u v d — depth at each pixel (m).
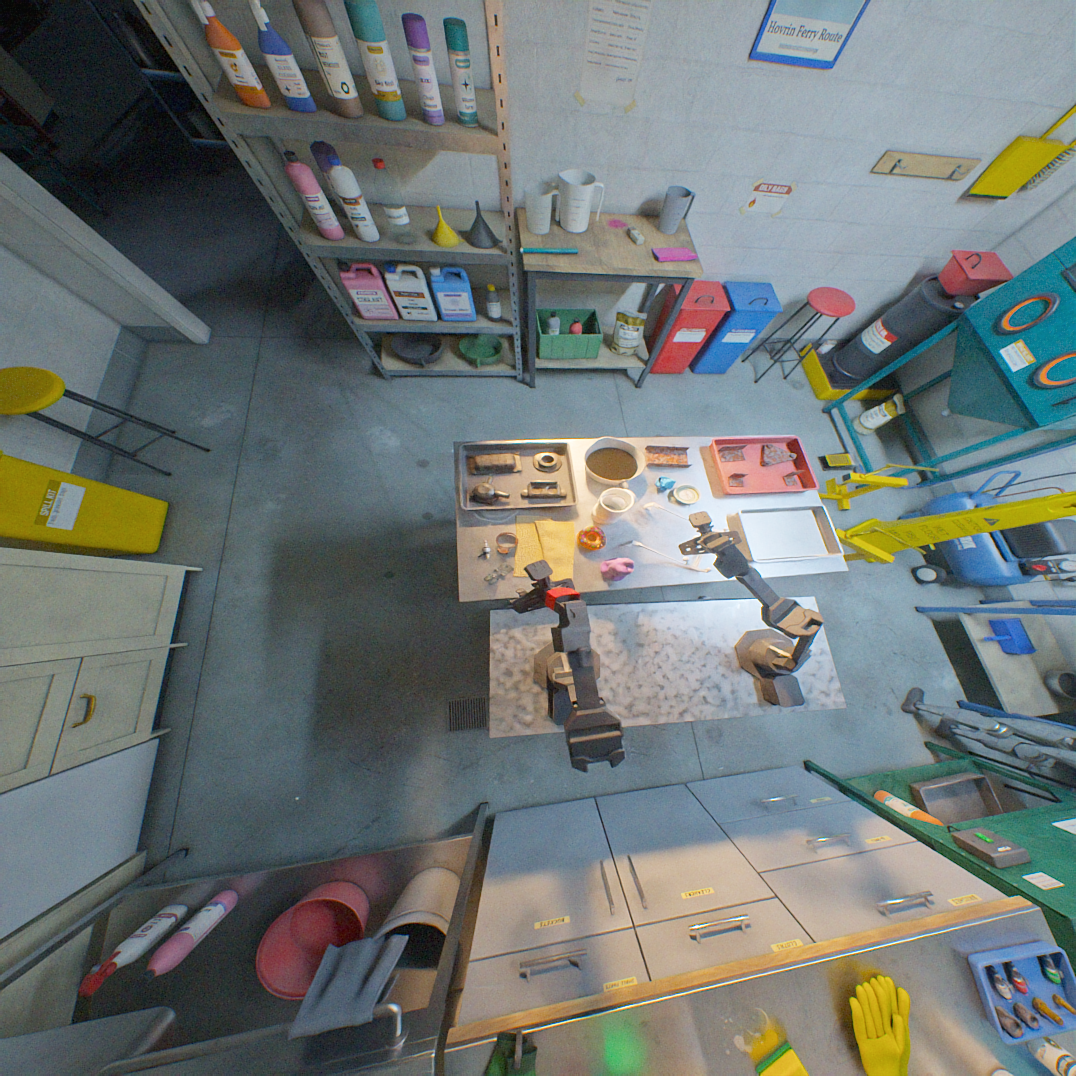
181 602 1.640
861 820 1.222
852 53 1.166
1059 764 1.841
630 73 1.170
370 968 0.787
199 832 1.394
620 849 1.177
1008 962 0.793
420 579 1.807
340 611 1.716
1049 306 1.380
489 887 1.063
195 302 2.223
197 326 2.073
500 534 1.010
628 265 1.484
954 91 1.280
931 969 0.786
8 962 0.997
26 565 1.104
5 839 1.014
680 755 1.666
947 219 1.748
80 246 1.545
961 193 1.631
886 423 2.508
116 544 1.542
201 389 2.029
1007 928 0.827
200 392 2.022
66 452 1.667
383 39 0.914
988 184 1.560
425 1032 0.699
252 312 2.244
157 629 1.464
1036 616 1.873
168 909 1.143
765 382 2.515
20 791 1.052
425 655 1.692
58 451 1.638
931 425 2.304
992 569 1.801
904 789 1.535
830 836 1.116
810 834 1.175
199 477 1.860
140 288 1.769
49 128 2.575
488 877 1.103
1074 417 1.373
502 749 1.597
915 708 1.810
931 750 1.796
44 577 1.147
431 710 1.618
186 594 1.668
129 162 2.566
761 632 1.087
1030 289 1.425
